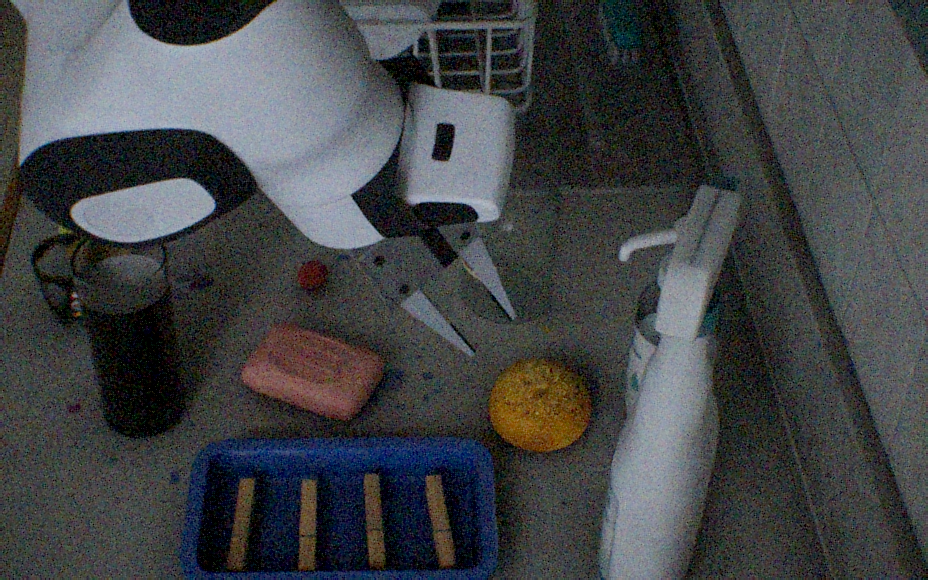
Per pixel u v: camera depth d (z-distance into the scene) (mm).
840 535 944
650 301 1023
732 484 1013
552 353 1104
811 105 1029
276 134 679
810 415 1002
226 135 681
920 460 843
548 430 1016
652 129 1311
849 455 922
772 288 1087
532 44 1296
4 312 1124
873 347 916
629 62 1388
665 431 850
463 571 918
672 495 861
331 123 688
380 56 1339
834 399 949
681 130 1308
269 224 1207
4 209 1214
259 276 1160
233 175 697
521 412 1020
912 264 845
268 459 993
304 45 654
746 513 995
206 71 643
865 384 933
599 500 1001
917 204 835
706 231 795
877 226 903
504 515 989
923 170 825
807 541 978
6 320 1118
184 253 1179
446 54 1370
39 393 1063
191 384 1073
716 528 985
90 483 1002
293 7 647
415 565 953
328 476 1002
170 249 1182
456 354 1101
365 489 979
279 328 1079
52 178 688
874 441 911
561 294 1152
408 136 742
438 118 752
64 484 1001
